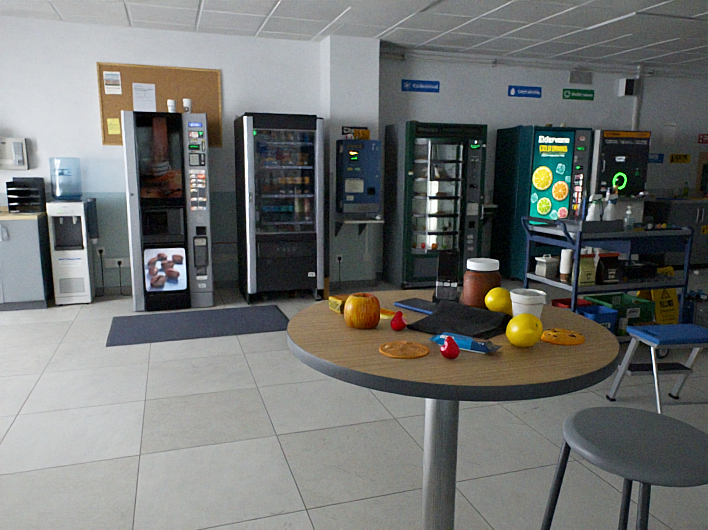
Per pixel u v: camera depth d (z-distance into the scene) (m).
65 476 2.499
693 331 3.075
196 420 3.046
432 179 5.863
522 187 6.499
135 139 4.957
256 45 5.952
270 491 2.391
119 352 4.131
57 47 5.399
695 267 7.705
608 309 4.000
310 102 6.230
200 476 2.502
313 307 1.298
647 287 3.859
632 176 6.668
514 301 1.116
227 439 2.839
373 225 6.304
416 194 6.080
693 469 1.176
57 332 4.608
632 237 3.744
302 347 1.013
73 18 5.252
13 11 5.041
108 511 2.250
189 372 3.745
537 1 4.589
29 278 5.194
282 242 5.427
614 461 1.212
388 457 2.676
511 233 6.750
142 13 5.044
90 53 5.492
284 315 5.163
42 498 2.335
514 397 0.851
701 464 1.191
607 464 1.217
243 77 5.967
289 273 5.503
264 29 5.585
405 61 6.486
